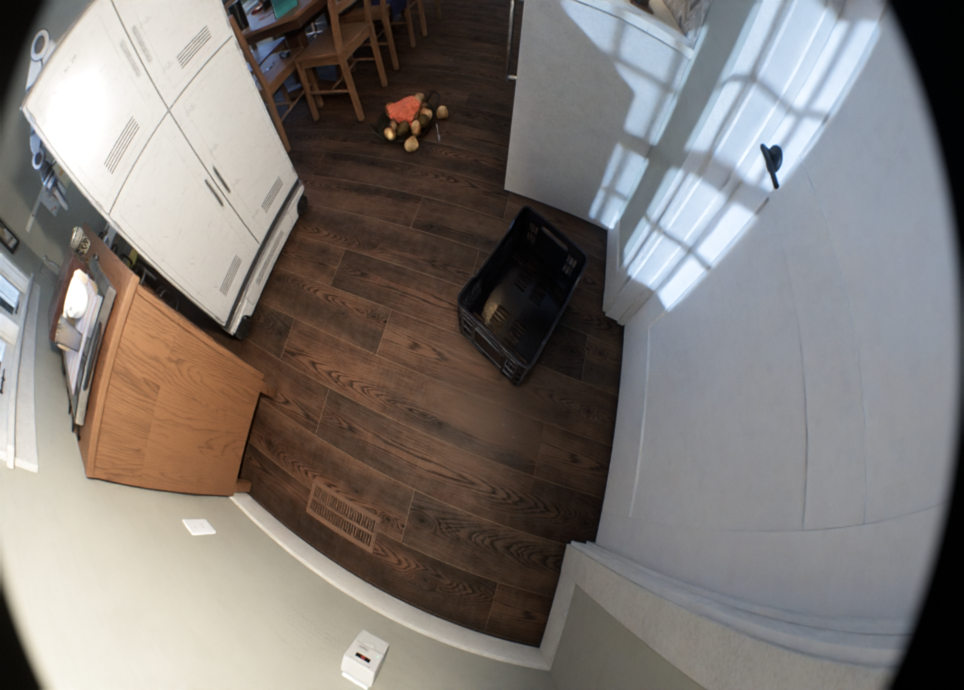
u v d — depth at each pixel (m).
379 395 1.185
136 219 0.492
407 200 1.469
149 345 0.483
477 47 1.987
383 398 1.182
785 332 0.334
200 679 0.206
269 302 1.317
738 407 0.456
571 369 1.210
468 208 1.447
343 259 1.373
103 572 0.155
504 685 0.642
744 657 0.164
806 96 0.196
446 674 0.633
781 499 0.269
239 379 0.915
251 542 0.755
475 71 1.854
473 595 0.964
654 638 0.374
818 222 0.229
